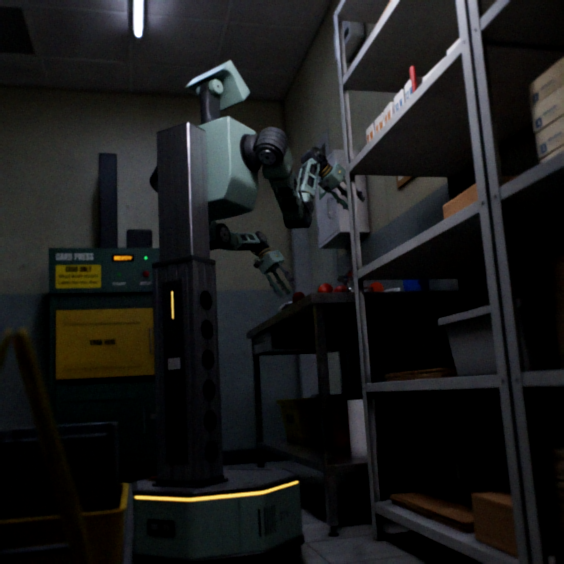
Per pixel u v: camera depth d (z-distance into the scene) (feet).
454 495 6.570
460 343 5.638
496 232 4.490
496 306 4.505
